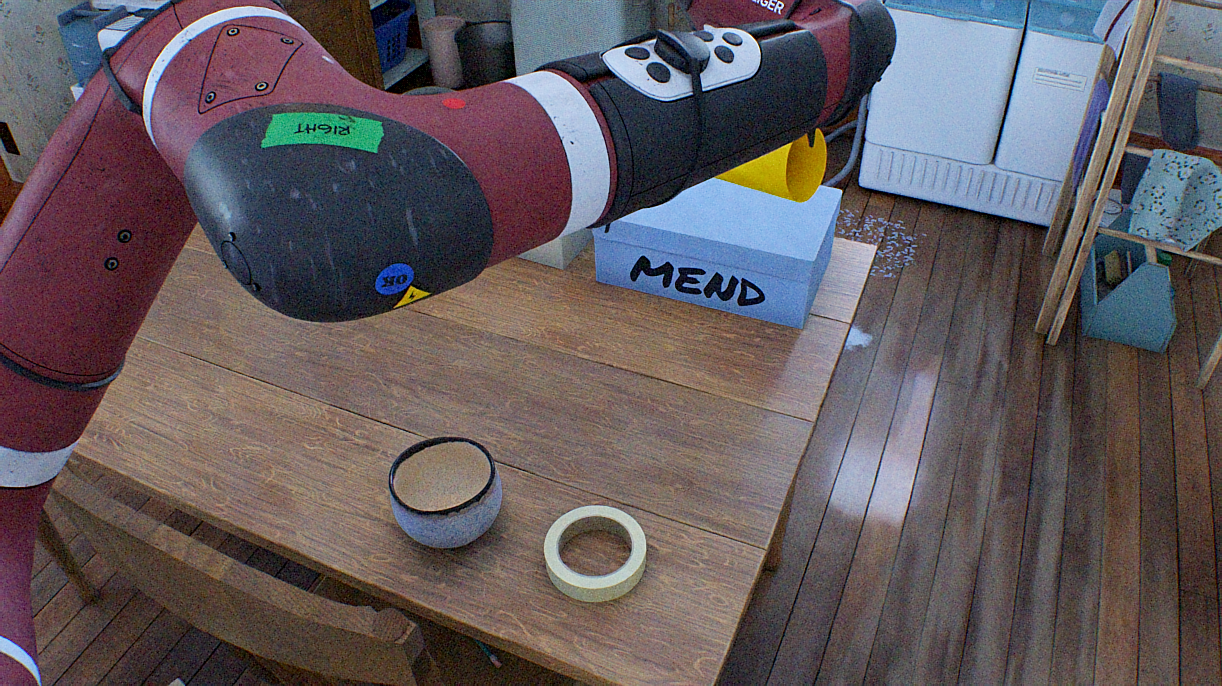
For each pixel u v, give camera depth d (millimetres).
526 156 424
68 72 2511
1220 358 2208
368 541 949
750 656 1639
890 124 2667
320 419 1093
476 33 3447
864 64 580
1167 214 1900
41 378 497
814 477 1966
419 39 3697
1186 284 2454
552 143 433
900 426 2073
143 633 1702
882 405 2128
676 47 480
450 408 1101
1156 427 2033
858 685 1583
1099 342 2274
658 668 827
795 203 1221
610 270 1266
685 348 1173
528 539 946
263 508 987
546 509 977
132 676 1629
